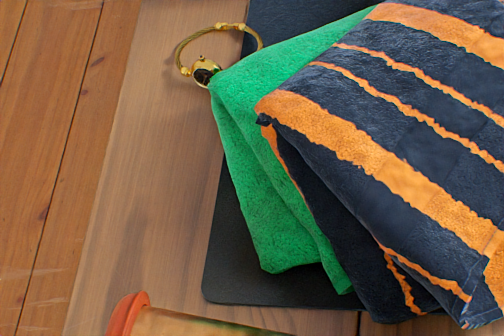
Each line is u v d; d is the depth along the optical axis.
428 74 0.631
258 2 0.769
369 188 0.593
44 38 1.810
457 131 0.612
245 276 0.649
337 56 0.651
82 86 1.739
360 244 0.605
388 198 0.591
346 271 0.609
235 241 0.663
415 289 0.601
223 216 0.675
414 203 0.591
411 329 0.617
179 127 0.722
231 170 0.673
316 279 0.641
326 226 0.610
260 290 0.642
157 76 0.749
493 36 0.646
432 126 0.615
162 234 0.677
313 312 0.632
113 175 0.708
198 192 0.691
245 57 0.700
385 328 0.620
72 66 1.766
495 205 0.598
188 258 0.665
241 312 0.639
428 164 0.604
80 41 1.794
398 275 0.602
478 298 0.599
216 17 0.771
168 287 0.656
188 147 0.711
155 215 0.686
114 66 1.752
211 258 0.659
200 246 0.668
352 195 0.596
